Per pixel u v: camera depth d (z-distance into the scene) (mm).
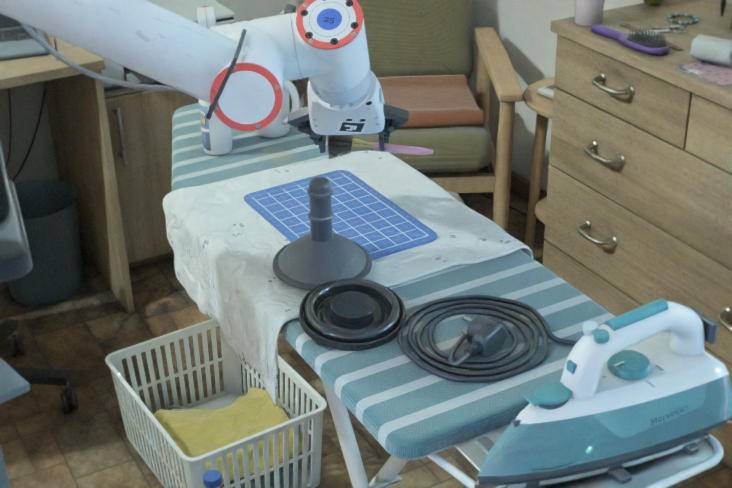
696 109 2223
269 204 1627
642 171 2417
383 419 1184
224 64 1208
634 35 2374
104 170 2897
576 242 2699
